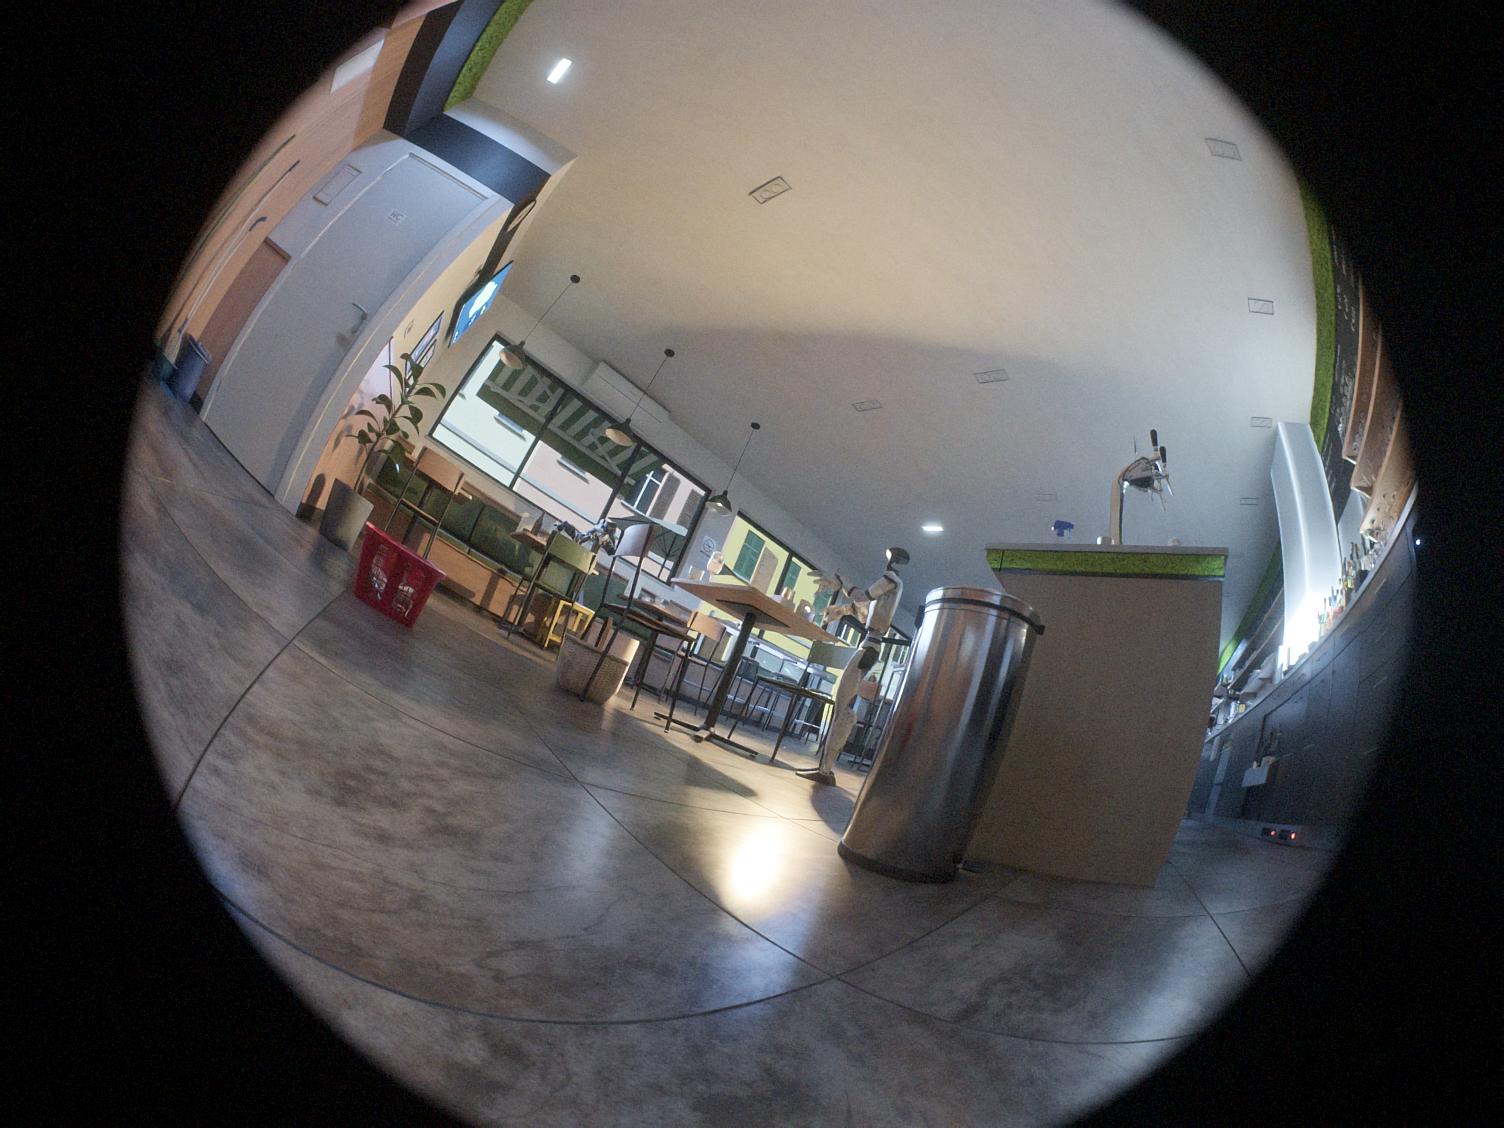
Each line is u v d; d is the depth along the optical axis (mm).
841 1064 150
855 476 5181
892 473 4838
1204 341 1607
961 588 987
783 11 895
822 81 1370
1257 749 1336
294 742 215
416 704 618
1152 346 1970
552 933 249
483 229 1830
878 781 913
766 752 2947
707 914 417
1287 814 494
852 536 6692
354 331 1404
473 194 1703
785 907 504
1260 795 989
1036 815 1001
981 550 5580
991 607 935
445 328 2875
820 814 1321
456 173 1549
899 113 1446
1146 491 1385
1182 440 2432
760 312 3368
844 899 586
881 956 382
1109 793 875
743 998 246
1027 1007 206
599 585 4856
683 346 4071
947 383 3334
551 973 189
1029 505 4291
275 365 1027
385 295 1498
